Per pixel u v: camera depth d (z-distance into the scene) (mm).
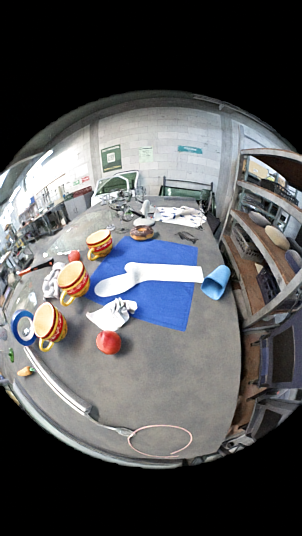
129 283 331
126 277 360
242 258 960
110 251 433
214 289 331
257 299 687
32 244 2602
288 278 356
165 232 534
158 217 649
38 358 156
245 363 681
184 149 1274
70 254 381
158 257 420
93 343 236
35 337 201
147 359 221
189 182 1893
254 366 633
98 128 646
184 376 193
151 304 307
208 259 417
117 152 1370
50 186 1688
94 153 1281
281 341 376
